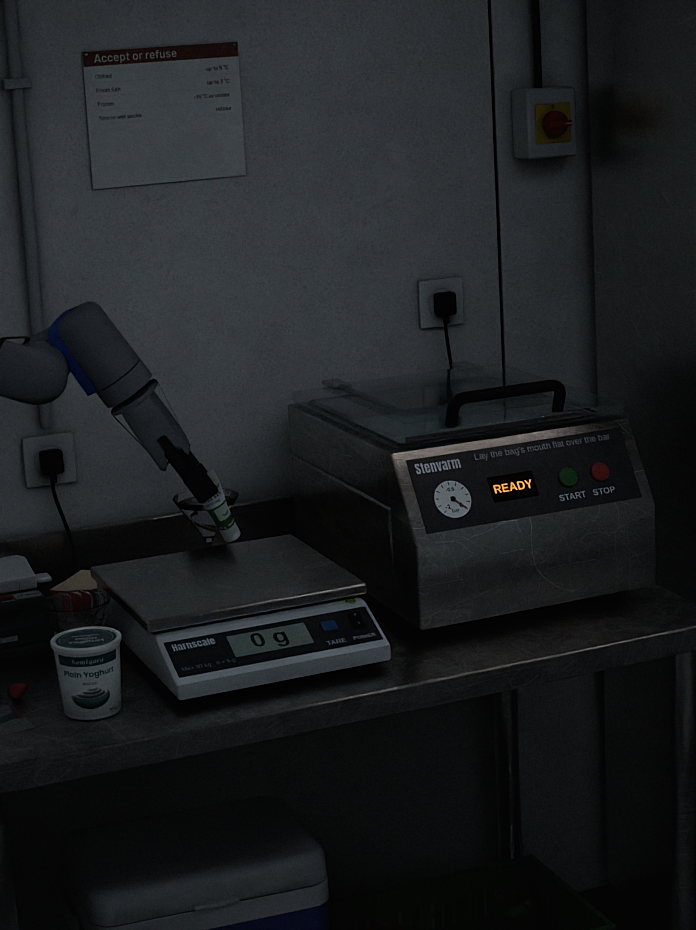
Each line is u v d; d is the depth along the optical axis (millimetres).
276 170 3047
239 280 3061
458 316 3221
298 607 2633
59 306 2951
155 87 2935
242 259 3056
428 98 3127
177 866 2743
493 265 3238
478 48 3144
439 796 3414
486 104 3171
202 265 3031
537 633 2703
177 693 2475
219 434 3102
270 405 3127
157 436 2464
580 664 2629
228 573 2737
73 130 2902
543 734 3476
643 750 3360
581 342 3338
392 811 3381
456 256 3206
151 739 2393
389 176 3128
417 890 3121
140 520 3056
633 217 3131
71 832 3142
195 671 2493
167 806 3202
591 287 3323
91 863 2767
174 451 2470
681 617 2735
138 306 3002
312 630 2585
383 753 3349
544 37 3188
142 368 2471
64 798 3124
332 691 2518
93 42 2886
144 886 2686
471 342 3251
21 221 2899
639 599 2828
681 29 2909
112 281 2977
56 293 2945
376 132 3102
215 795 3234
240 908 2734
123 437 3037
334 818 3337
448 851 3447
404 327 3195
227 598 2619
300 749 3281
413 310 3195
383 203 3133
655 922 3525
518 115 3167
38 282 2909
